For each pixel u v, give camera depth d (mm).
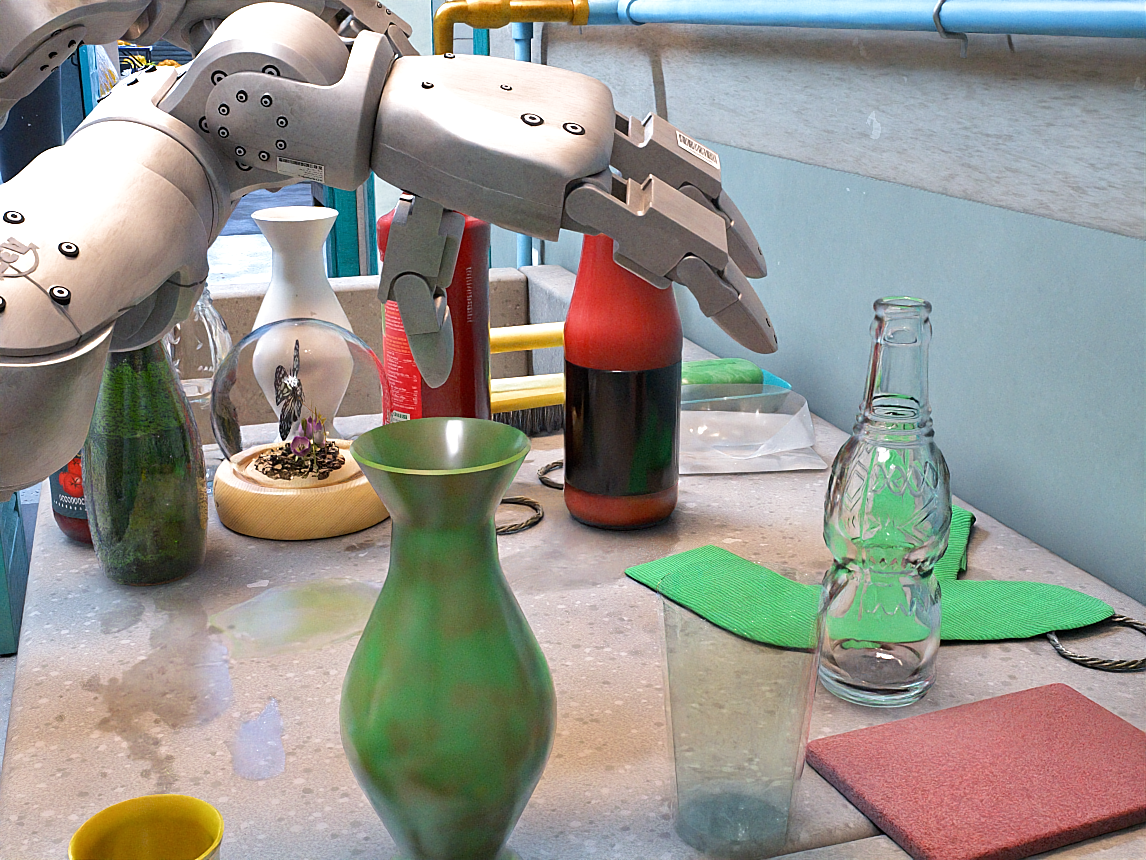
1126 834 554
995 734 613
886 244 1009
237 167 490
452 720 458
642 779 594
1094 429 806
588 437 853
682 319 1400
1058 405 835
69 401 388
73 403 391
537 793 583
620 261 486
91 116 472
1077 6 735
